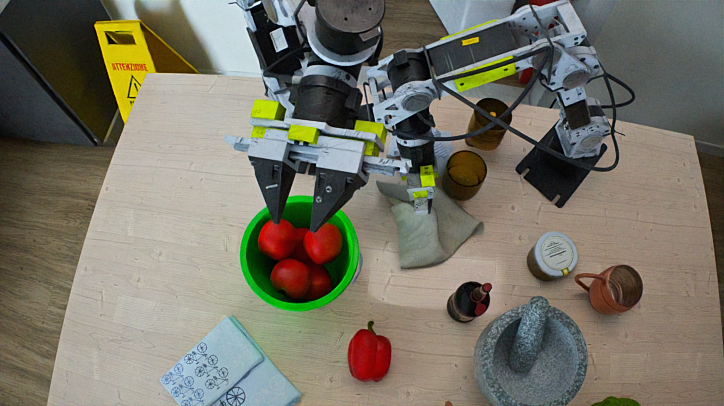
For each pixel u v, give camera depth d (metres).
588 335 0.775
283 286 0.663
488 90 1.910
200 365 0.748
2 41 1.066
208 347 0.759
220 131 0.955
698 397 0.710
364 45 0.384
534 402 0.648
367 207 0.882
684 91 1.484
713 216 1.664
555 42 0.523
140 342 0.776
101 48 1.431
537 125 0.957
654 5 1.173
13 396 1.381
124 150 0.941
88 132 1.713
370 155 0.429
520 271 0.828
